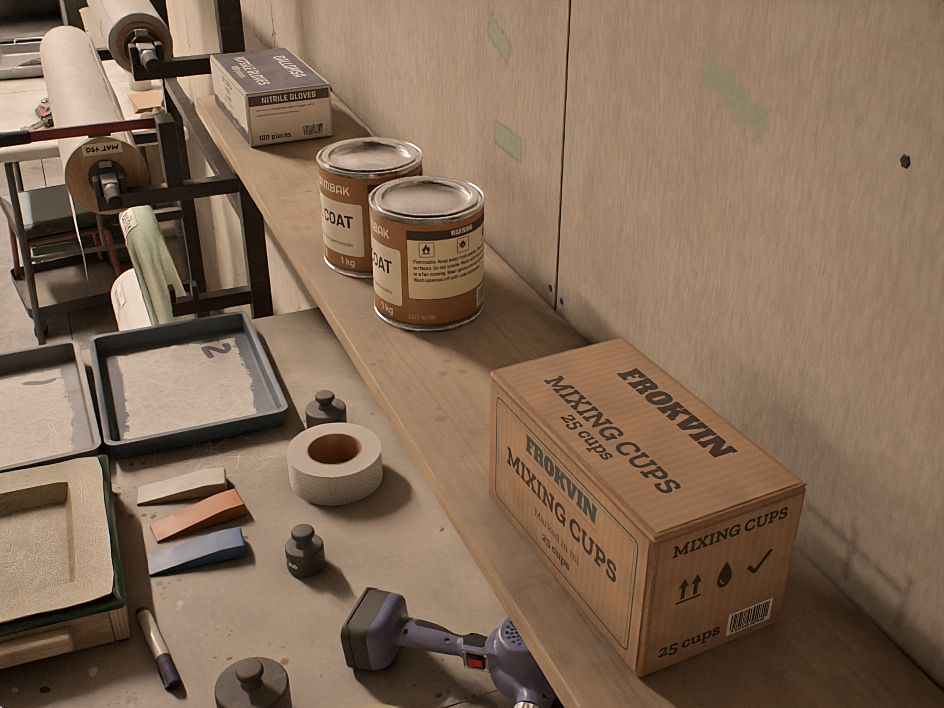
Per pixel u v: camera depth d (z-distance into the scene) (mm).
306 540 1346
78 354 1785
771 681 633
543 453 680
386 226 963
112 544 1324
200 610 1311
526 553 732
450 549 1411
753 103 693
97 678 1216
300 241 1182
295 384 1769
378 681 1213
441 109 1243
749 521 608
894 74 574
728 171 734
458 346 980
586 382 716
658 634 619
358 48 1512
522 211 1079
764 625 667
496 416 736
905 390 613
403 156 1098
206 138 2455
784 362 716
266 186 1327
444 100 1227
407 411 885
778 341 718
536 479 699
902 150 579
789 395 718
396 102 1396
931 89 552
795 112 656
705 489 614
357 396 1737
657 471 629
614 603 637
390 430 1653
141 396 1724
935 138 556
